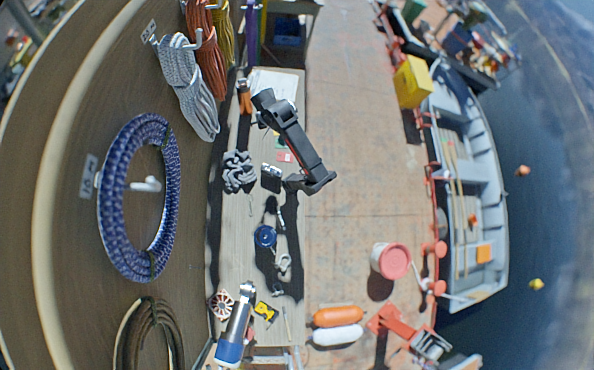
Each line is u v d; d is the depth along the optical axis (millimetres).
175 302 520
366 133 2140
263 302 881
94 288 202
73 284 156
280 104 532
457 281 2599
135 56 282
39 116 101
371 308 1739
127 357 189
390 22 3398
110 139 267
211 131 730
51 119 123
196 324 663
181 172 633
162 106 451
